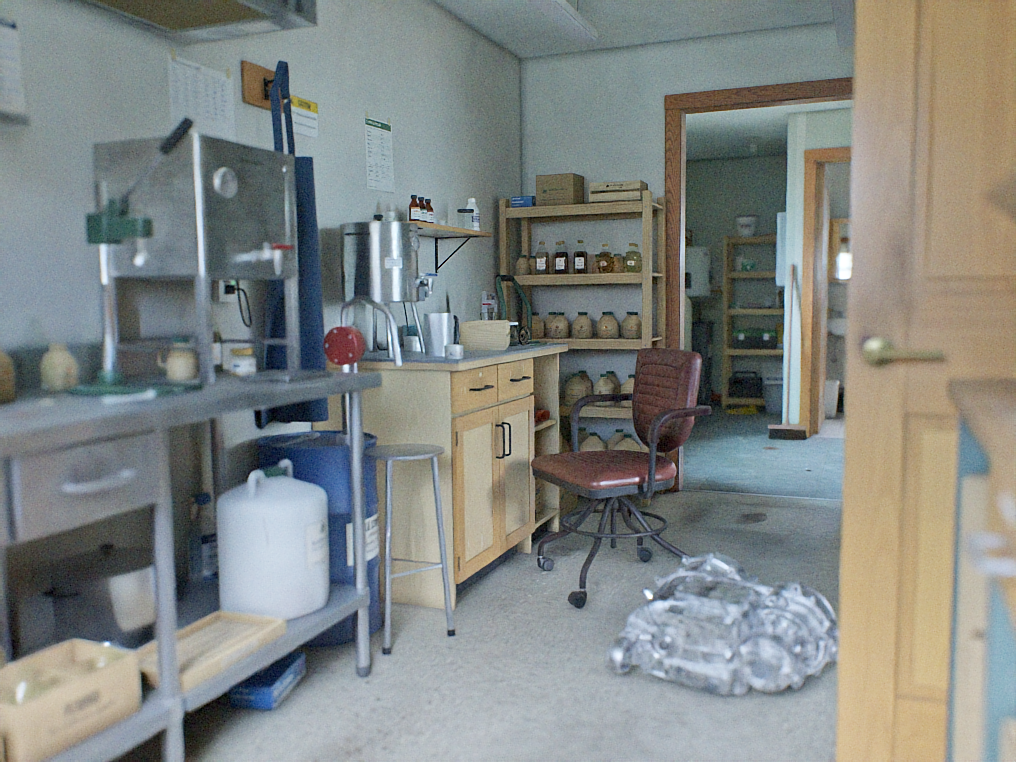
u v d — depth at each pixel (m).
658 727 2.226
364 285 3.157
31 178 2.144
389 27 3.674
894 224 1.820
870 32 1.802
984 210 1.760
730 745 2.133
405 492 3.111
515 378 3.505
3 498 1.429
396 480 3.120
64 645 1.836
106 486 1.620
